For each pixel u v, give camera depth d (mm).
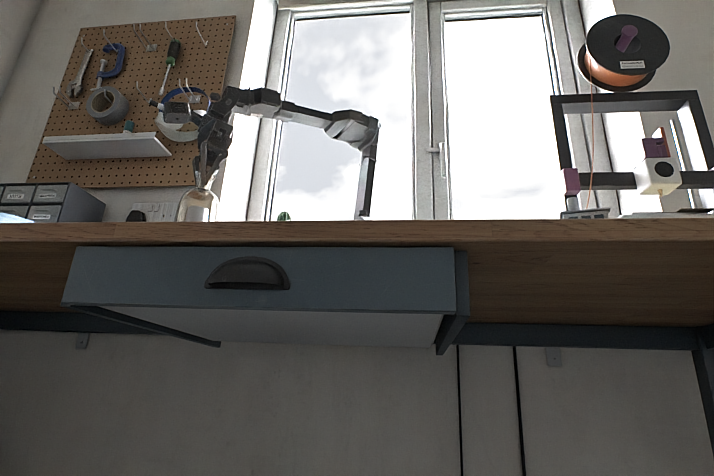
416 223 497
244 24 1508
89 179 1320
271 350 1085
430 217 1378
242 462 999
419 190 1416
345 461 973
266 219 1467
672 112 1181
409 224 498
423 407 993
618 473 899
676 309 763
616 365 973
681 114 898
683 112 891
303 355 1071
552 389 973
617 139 1322
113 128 1381
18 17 1597
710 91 1190
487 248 502
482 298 745
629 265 539
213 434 1030
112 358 1129
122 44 1516
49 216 1103
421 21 1676
